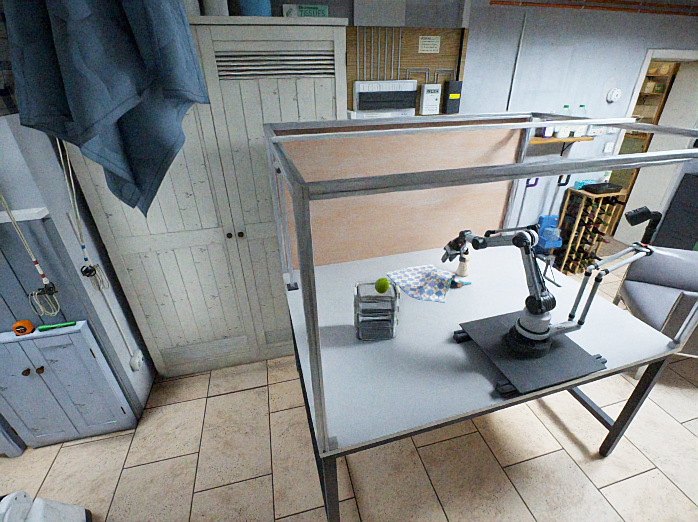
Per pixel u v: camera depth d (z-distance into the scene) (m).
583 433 1.892
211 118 1.626
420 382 1.248
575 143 2.970
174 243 1.869
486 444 1.853
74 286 1.565
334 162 1.780
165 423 2.004
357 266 2.040
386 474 1.722
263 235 1.977
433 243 2.213
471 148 1.964
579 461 1.752
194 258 1.943
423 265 2.027
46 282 1.469
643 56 2.735
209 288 2.056
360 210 1.954
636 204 3.853
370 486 1.671
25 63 0.370
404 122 1.753
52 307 1.551
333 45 1.614
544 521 1.515
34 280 1.492
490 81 2.521
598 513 1.535
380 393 1.207
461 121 1.868
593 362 1.253
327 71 1.659
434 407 1.150
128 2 0.387
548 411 2.026
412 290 1.788
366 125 1.735
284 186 1.766
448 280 1.688
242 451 1.844
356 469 1.747
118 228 1.761
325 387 1.236
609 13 2.496
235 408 2.092
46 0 0.354
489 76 2.501
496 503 1.588
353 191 0.647
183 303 2.060
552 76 2.624
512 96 2.621
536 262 1.218
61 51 0.368
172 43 0.435
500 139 1.989
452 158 1.960
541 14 2.381
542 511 1.551
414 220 2.089
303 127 1.627
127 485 1.688
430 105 2.420
